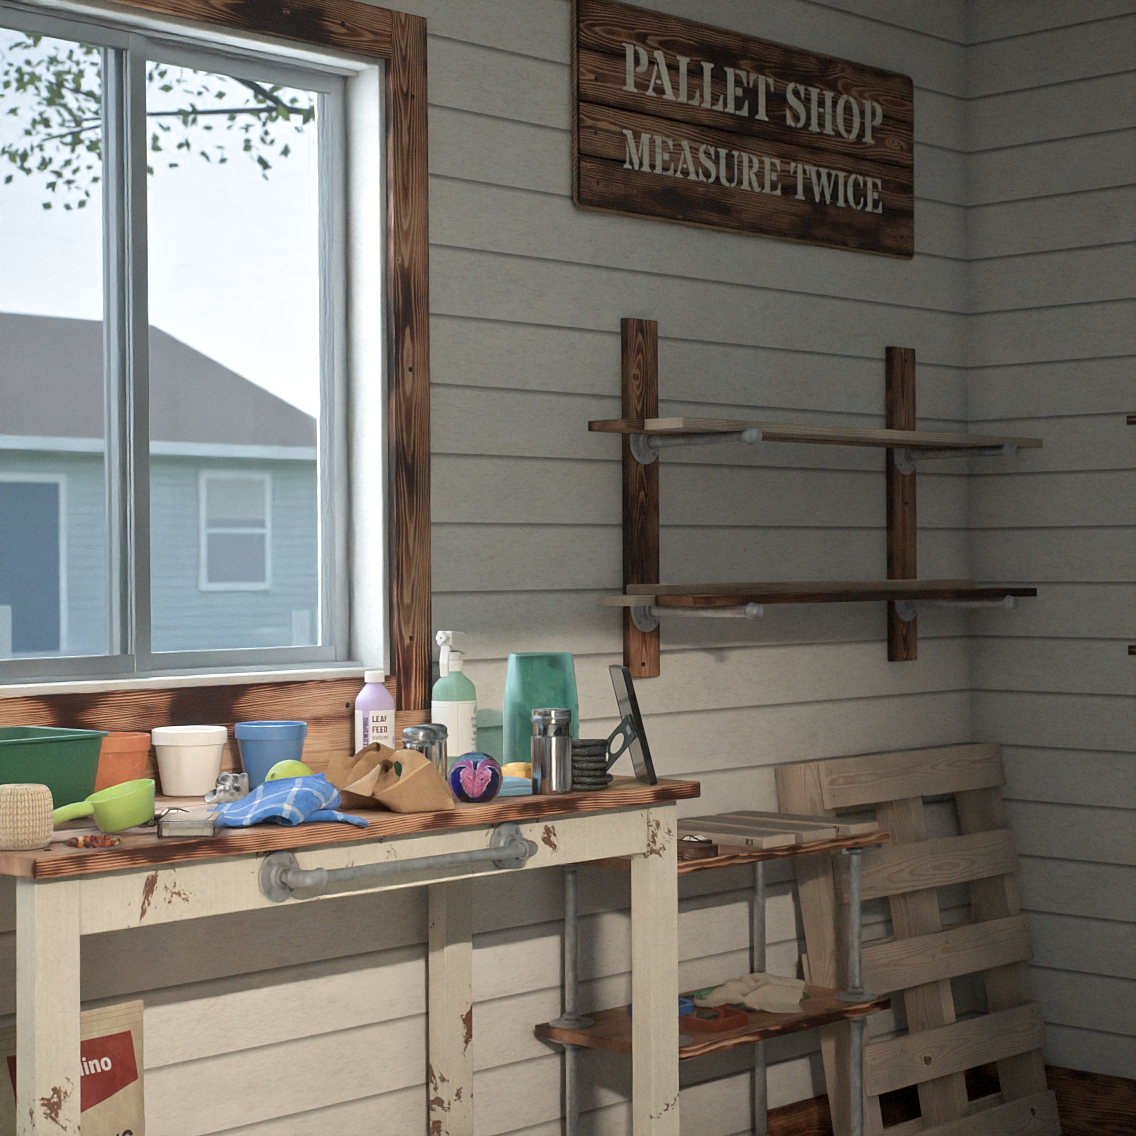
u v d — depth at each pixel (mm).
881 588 4387
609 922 4045
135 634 3378
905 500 4668
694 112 4194
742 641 4317
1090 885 4674
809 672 4467
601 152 4012
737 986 4010
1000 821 4715
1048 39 4730
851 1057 4108
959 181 4848
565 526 3967
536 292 3917
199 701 3371
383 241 3663
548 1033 3870
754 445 4345
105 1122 2931
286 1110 3512
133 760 3116
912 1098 4686
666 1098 3377
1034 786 4763
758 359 4355
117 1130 2952
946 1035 4424
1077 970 4696
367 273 3679
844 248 4532
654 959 3359
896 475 4645
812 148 4460
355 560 3703
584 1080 3996
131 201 3377
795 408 4437
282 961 3507
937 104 4789
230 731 3403
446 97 3765
